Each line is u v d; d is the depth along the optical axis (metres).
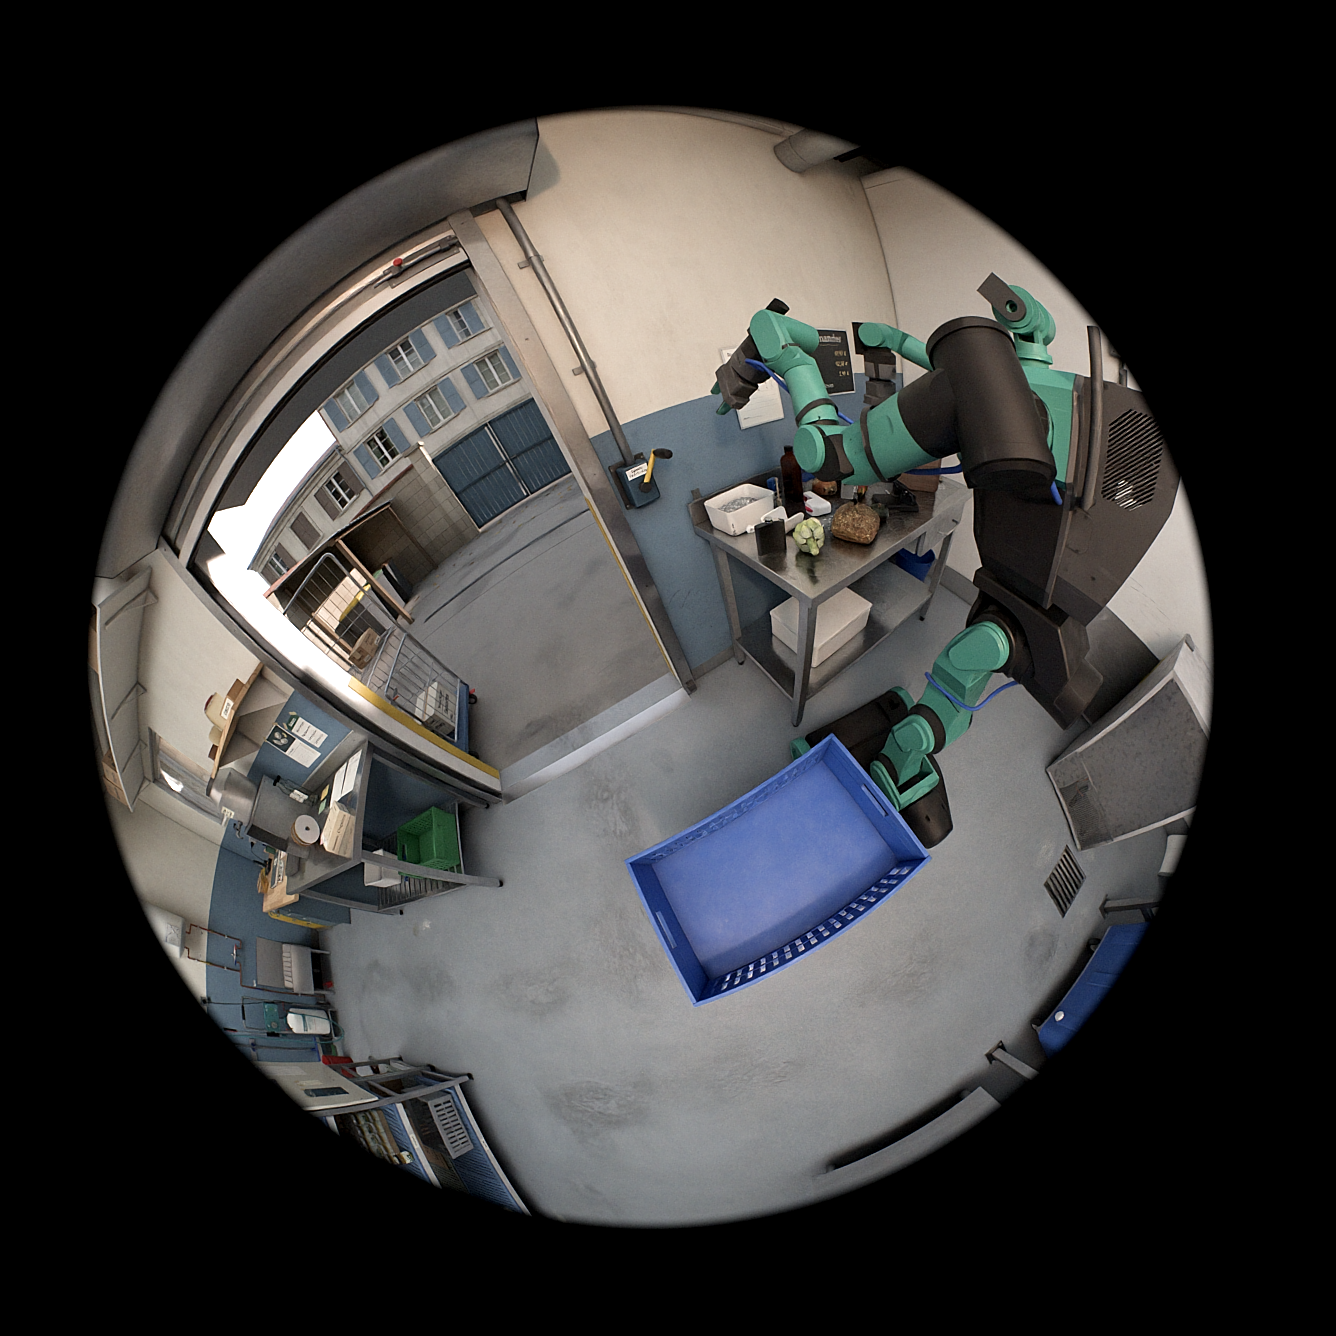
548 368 0.516
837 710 1.296
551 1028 0.720
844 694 1.327
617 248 0.314
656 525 1.020
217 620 0.359
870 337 0.315
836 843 0.620
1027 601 0.218
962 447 0.130
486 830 1.524
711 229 0.282
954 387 0.102
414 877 1.138
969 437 0.115
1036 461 0.070
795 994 0.633
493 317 0.414
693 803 1.289
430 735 1.328
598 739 1.671
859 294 0.465
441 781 1.393
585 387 0.626
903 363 0.729
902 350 0.295
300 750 0.838
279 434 0.484
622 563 1.115
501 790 1.672
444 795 1.476
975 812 0.734
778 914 0.564
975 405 0.092
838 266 0.367
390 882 1.140
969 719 0.486
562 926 1.076
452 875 1.024
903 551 1.506
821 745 0.651
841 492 0.845
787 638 1.305
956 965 0.402
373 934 1.154
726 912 0.612
